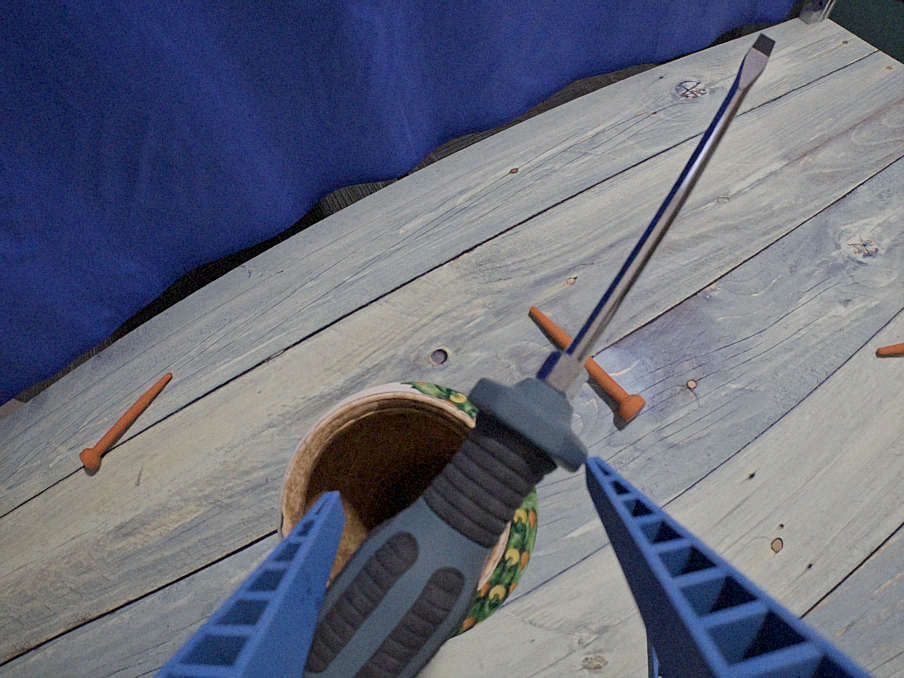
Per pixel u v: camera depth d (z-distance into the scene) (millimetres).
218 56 411
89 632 453
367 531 344
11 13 284
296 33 429
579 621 409
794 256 519
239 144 497
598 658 393
